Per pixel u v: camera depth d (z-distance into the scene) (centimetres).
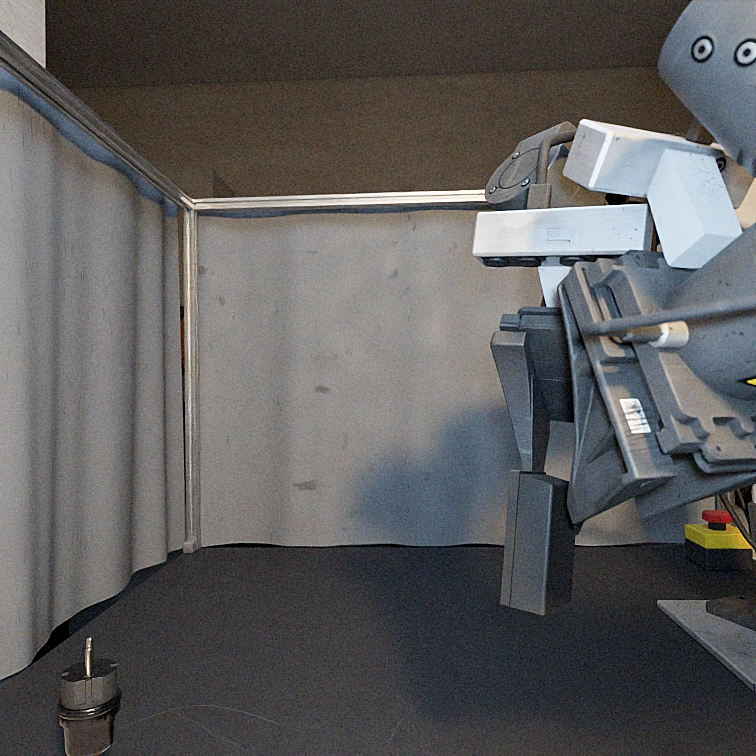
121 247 84.5
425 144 298.9
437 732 48.2
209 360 107.4
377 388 106.9
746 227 51.5
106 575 80.3
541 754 45.2
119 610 76.1
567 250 31.0
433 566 92.8
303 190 301.4
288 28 258.9
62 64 284.8
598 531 103.4
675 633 66.7
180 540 105.3
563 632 67.4
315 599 79.1
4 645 58.6
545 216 31.7
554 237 31.3
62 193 71.7
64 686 41.1
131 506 89.2
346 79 301.2
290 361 107.0
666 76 21.9
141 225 93.8
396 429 106.7
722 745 46.0
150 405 95.7
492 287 105.9
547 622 70.3
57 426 70.4
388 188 299.4
